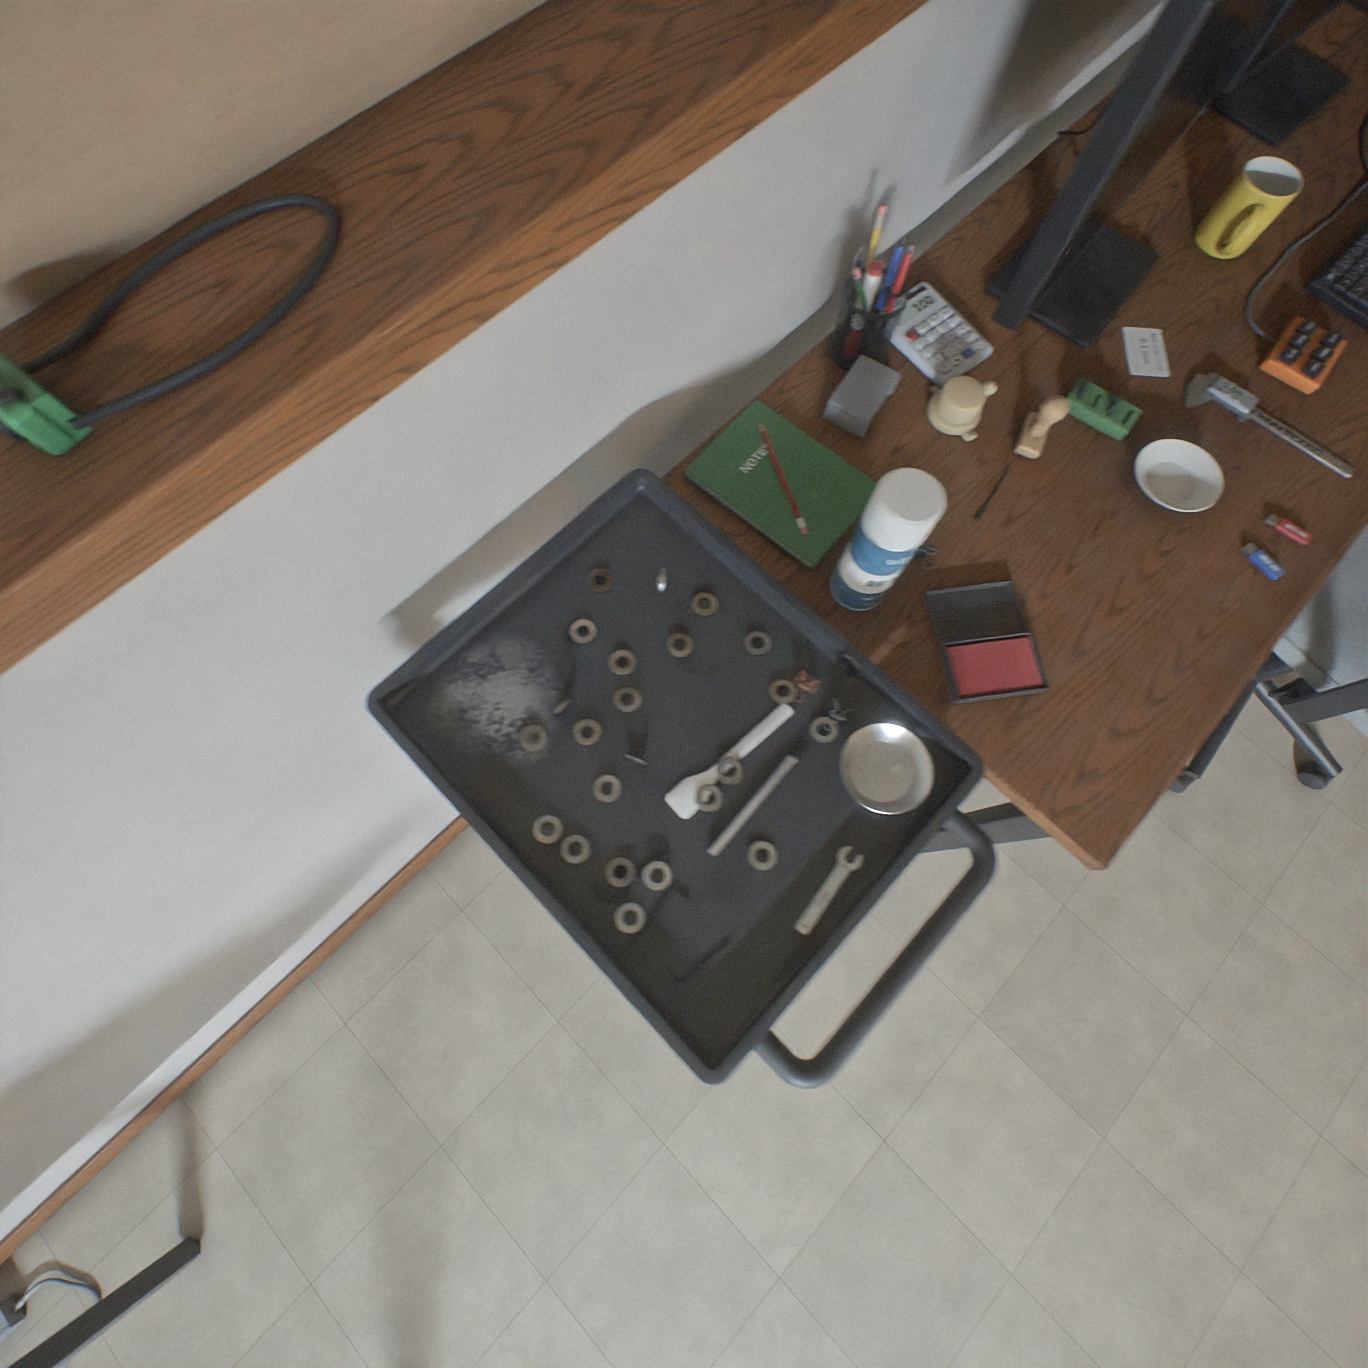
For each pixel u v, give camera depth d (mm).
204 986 1034
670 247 640
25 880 594
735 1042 585
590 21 538
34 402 381
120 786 600
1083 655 787
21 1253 1206
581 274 579
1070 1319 1193
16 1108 867
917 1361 1172
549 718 679
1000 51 839
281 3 429
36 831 564
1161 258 977
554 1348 1173
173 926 839
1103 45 1062
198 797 694
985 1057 1318
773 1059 579
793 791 659
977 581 815
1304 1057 1324
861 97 696
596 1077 1300
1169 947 1383
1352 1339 1188
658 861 630
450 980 1350
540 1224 1227
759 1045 583
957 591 807
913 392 900
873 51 659
